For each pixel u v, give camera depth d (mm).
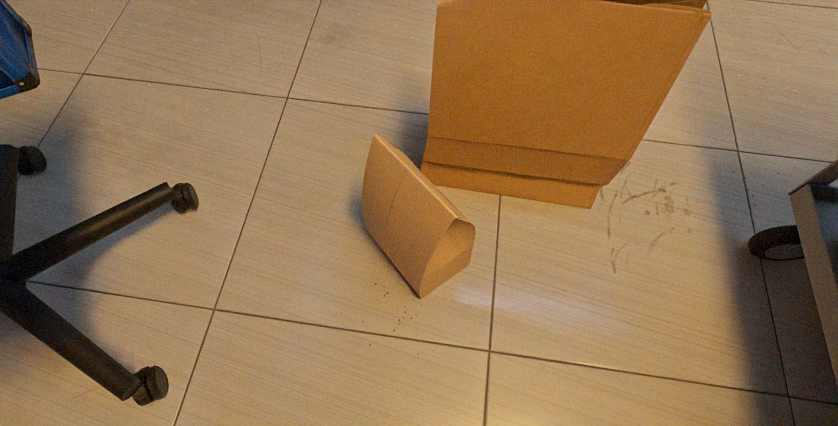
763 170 892
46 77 1001
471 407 701
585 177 791
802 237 684
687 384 715
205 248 819
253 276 796
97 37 1056
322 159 905
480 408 700
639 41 576
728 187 874
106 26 1072
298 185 878
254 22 1078
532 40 593
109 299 778
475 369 726
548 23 573
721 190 872
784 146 917
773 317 764
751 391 712
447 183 865
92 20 1081
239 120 948
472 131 726
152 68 1013
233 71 1009
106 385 628
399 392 711
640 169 893
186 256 812
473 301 775
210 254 814
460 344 743
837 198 706
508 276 795
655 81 618
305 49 1038
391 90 984
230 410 700
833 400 705
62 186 878
